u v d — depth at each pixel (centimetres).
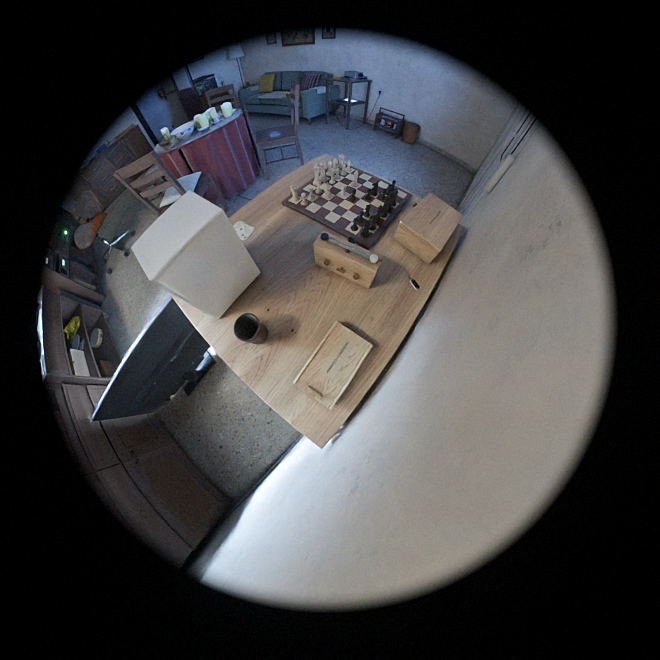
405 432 22.0
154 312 131.3
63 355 55.0
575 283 8.4
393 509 12.6
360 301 53.7
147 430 85.1
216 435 106.0
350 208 62.5
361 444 30.8
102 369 91.6
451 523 7.3
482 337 19.9
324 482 29.9
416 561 6.4
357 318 52.3
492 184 53.4
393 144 208.4
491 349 16.9
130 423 76.7
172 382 96.6
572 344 7.2
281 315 52.4
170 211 31.4
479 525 5.7
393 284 55.4
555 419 6.1
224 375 118.3
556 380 7.4
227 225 33.9
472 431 12.4
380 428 29.4
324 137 209.9
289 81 193.7
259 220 62.9
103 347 108.7
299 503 29.7
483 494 7.2
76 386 54.8
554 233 12.8
